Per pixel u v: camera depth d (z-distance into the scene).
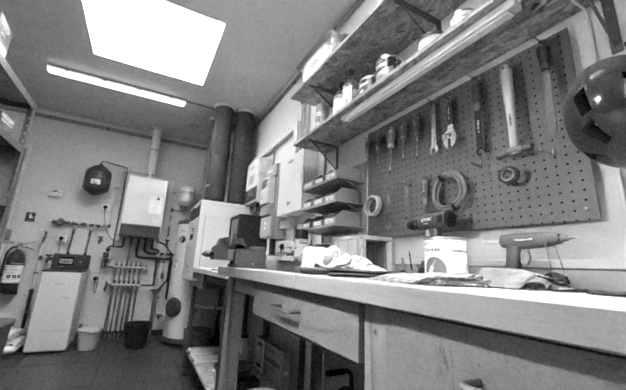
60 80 3.065
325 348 0.746
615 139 0.602
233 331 1.471
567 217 0.799
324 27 2.203
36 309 2.904
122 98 3.347
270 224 2.378
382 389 0.553
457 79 1.192
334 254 0.987
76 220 3.635
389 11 1.286
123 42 2.754
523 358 0.358
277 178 2.486
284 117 2.845
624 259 0.711
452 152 1.140
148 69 2.807
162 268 3.890
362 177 1.626
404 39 1.436
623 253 0.714
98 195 3.782
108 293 3.640
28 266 3.365
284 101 2.911
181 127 3.995
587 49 0.837
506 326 0.343
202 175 4.393
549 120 0.828
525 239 0.807
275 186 2.487
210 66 2.715
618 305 0.290
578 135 0.652
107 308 3.561
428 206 1.200
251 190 2.893
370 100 1.324
